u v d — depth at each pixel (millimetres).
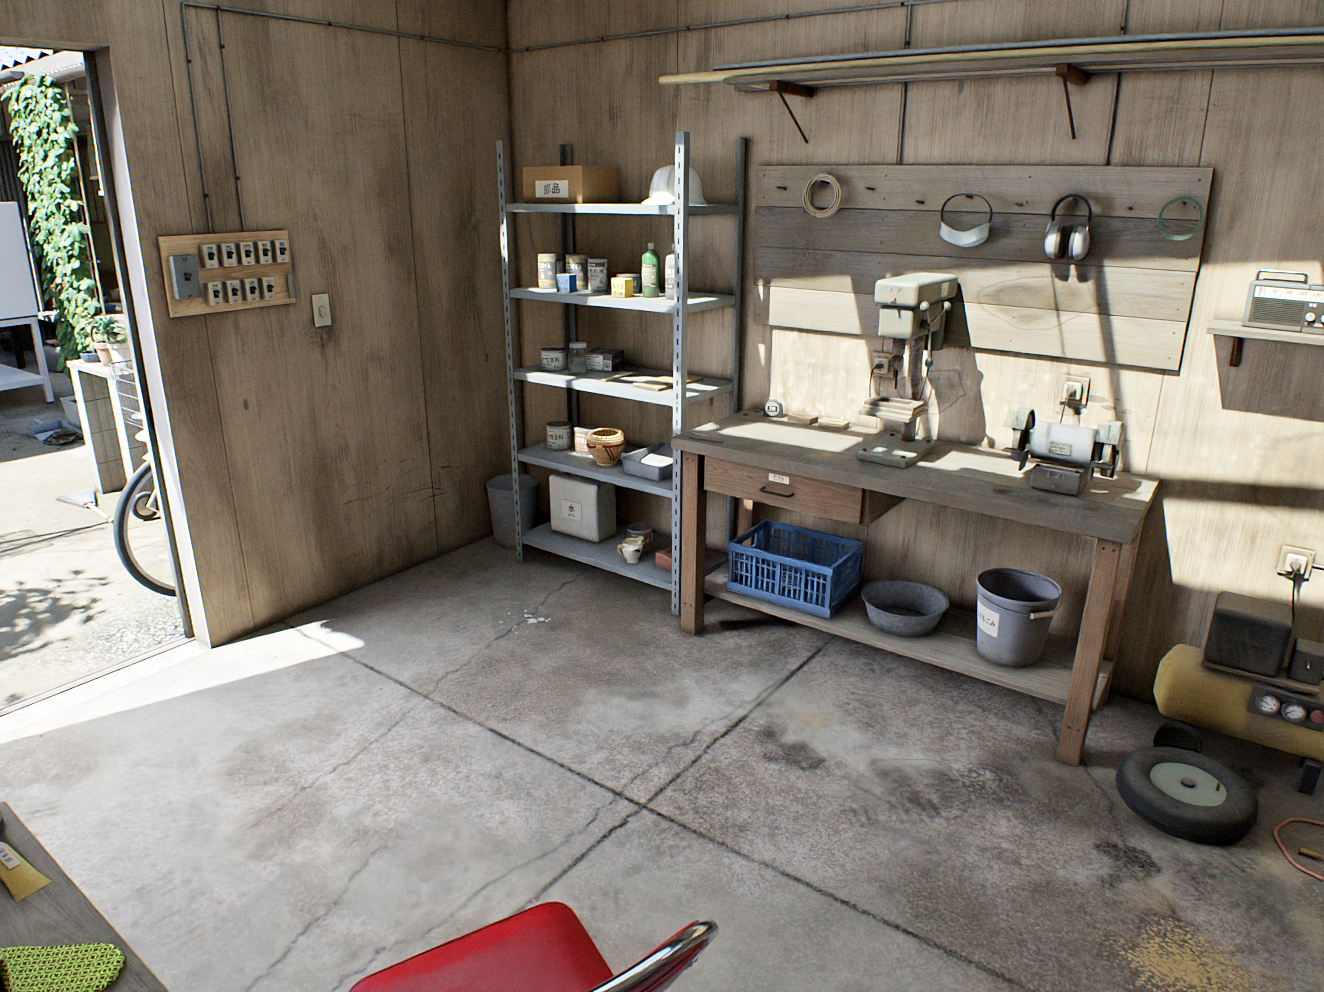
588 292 3442
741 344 3422
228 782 2434
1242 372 2439
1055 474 2481
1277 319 2242
